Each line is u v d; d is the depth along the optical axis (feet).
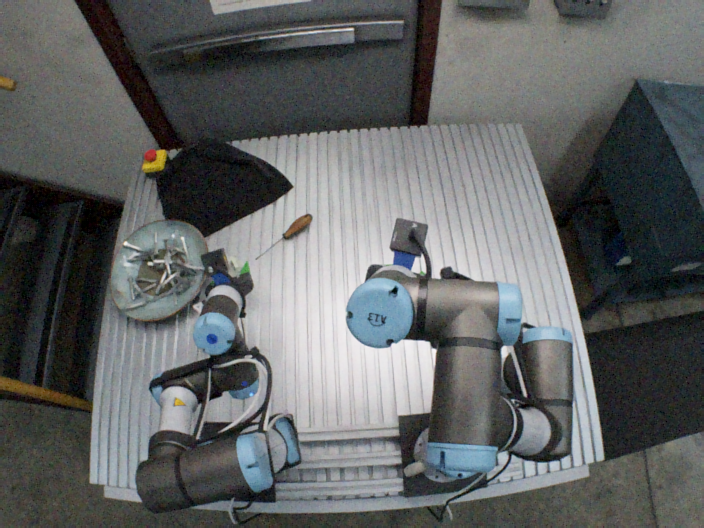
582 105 4.652
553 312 3.241
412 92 4.761
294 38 3.760
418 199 3.748
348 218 3.687
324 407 3.039
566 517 4.622
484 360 1.142
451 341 1.195
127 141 4.820
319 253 3.593
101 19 3.174
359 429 2.831
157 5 3.364
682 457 4.784
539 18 3.548
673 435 4.929
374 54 4.229
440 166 3.901
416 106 4.687
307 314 3.339
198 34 3.770
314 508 2.688
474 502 4.837
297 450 2.265
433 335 1.254
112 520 4.738
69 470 5.033
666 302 5.865
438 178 3.889
